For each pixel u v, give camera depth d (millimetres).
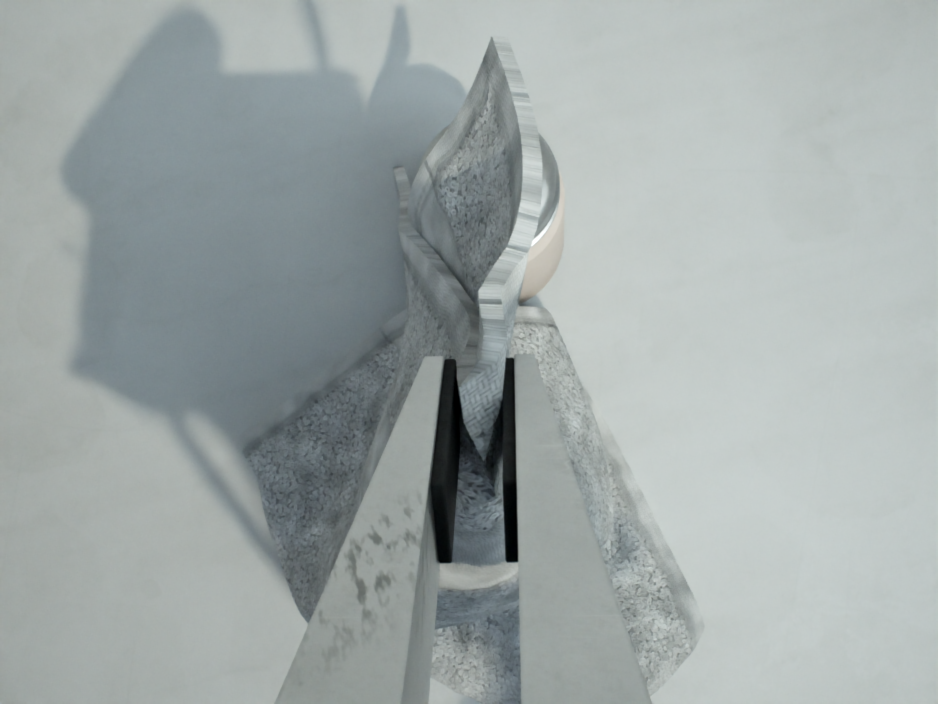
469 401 124
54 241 320
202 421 318
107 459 319
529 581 92
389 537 99
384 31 317
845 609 312
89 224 320
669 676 299
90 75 320
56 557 319
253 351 318
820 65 314
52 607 319
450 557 118
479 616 225
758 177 314
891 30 313
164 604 318
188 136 319
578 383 291
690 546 314
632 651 83
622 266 315
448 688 315
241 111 318
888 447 312
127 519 318
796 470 313
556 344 291
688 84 315
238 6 319
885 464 312
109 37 320
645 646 296
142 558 318
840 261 313
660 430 314
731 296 314
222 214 318
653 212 315
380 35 317
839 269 313
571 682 80
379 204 317
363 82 317
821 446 313
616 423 315
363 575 94
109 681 318
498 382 125
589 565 93
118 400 319
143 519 318
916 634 312
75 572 319
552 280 315
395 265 317
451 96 317
